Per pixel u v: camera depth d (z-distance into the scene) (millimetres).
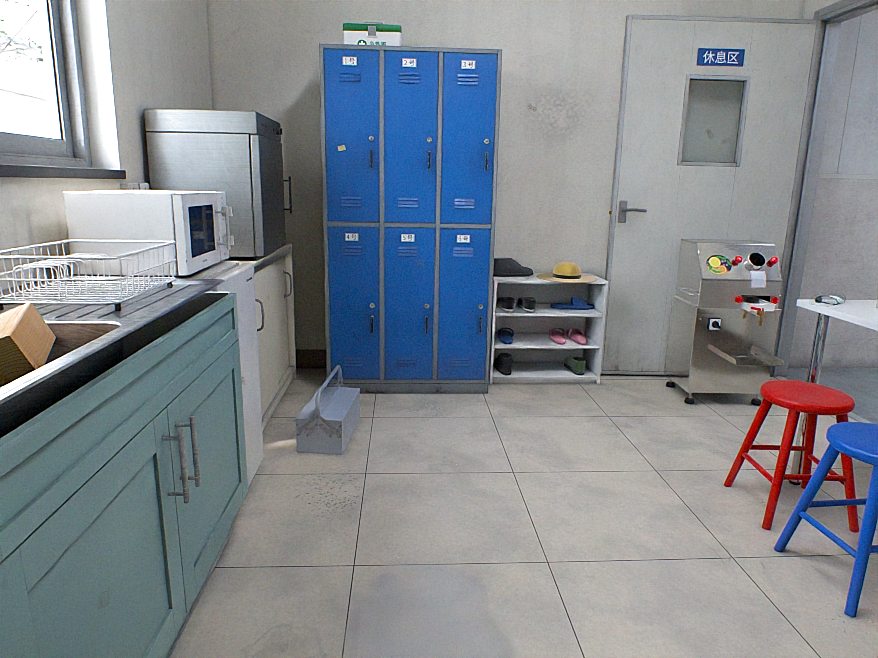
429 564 1832
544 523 2069
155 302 1443
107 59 2178
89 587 962
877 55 3515
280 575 1764
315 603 1649
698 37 3269
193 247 1879
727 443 2753
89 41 2160
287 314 3457
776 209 3477
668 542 1968
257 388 2328
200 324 1475
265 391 2802
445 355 3292
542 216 3627
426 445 2674
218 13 3268
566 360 3713
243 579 1742
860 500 1878
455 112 3000
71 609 909
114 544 1048
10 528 753
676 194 3466
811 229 3740
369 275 3166
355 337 3240
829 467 1791
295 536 1962
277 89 3376
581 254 3694
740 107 3373
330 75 2927
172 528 1296
